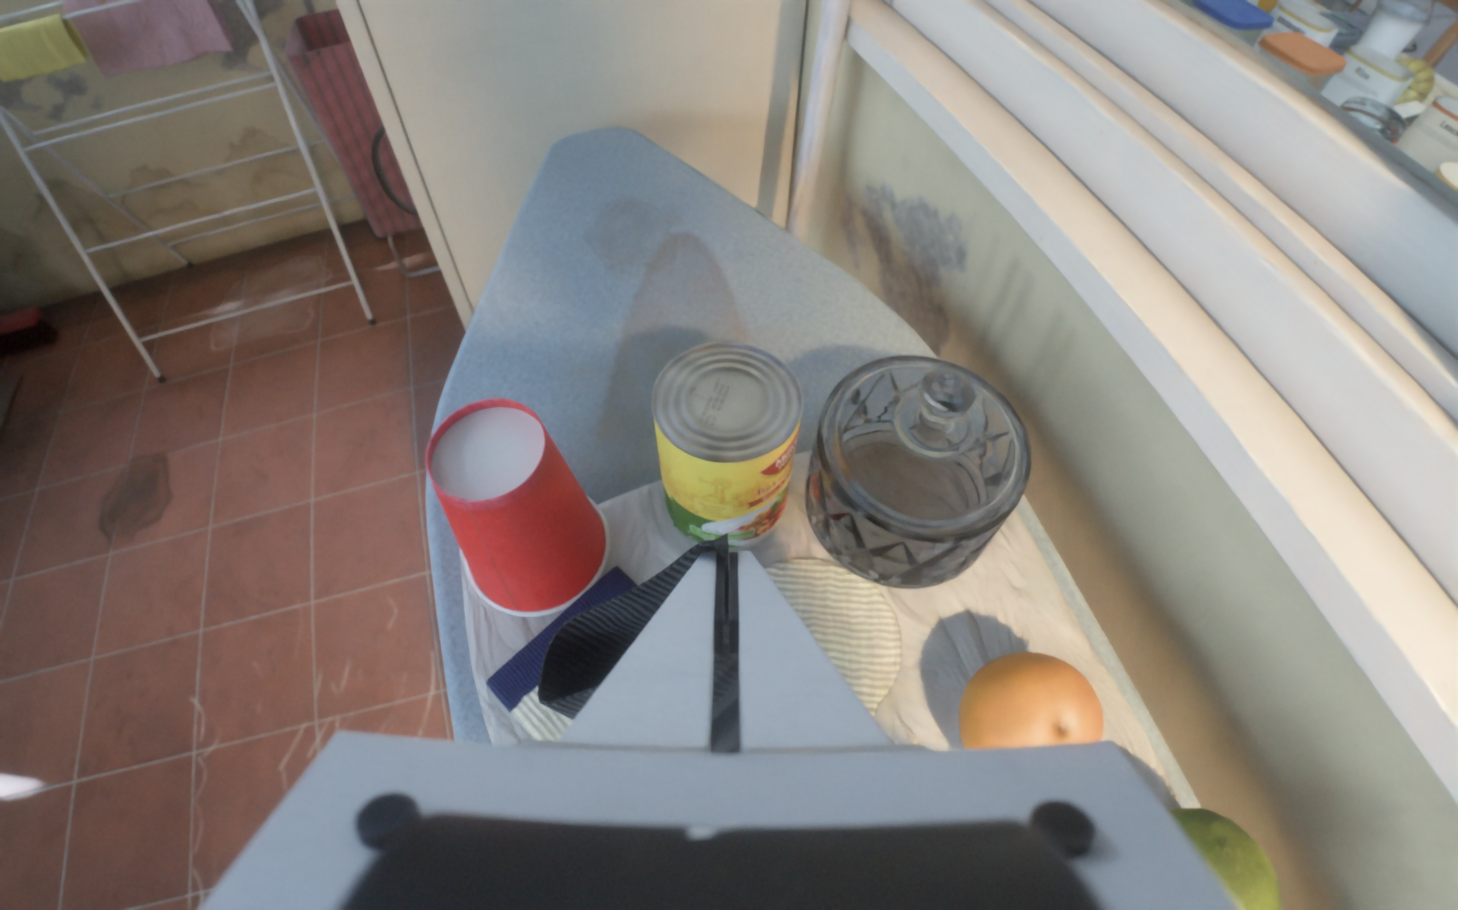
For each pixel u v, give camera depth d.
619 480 0.437
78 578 1.290
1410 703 0.242
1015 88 0.451
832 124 0.708
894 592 0.394
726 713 0.202
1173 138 0.354
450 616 0.384
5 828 1.007
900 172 0.604
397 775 0.064
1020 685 0.302
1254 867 0.244
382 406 1.558
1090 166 0.407
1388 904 0.285
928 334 0.639
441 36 0.587
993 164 0.436
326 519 1.387
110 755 1.091
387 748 0.068
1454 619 0.250
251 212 1.813
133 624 1.238
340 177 1.833
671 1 0.629
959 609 0.387
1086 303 0.389
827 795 0.064
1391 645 0.247
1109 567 0.461
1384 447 0.271
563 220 0.583
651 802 0.063
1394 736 0.272
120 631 1.228
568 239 0.568
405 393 1.579
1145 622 0.434
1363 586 0.260
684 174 0.621
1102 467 0.446
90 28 1.157
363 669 1.208
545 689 0.171
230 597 1.280
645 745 0.090
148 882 0.978
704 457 0.325
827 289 0.534
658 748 0.089
